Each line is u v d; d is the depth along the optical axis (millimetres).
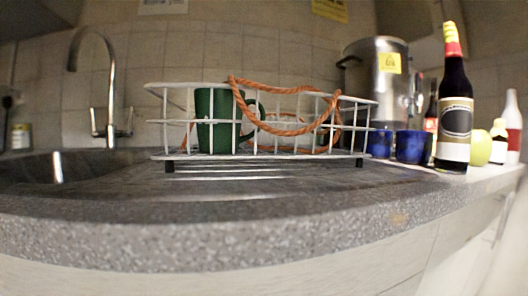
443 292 318
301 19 705
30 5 268
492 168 296
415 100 437
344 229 127
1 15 229
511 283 384
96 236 85
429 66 818
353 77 563
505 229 472
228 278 153
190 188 160
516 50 385
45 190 108
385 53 475
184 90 633
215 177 220
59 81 489
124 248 90
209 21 613
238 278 156
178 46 601
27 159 305
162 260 97
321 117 225
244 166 311
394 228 143
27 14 293
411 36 624
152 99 607
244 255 110
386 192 162
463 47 593
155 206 120
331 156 279
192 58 622
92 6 479
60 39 459
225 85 221
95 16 493
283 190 159
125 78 570
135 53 563
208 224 102
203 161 342
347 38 771
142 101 599
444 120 245
